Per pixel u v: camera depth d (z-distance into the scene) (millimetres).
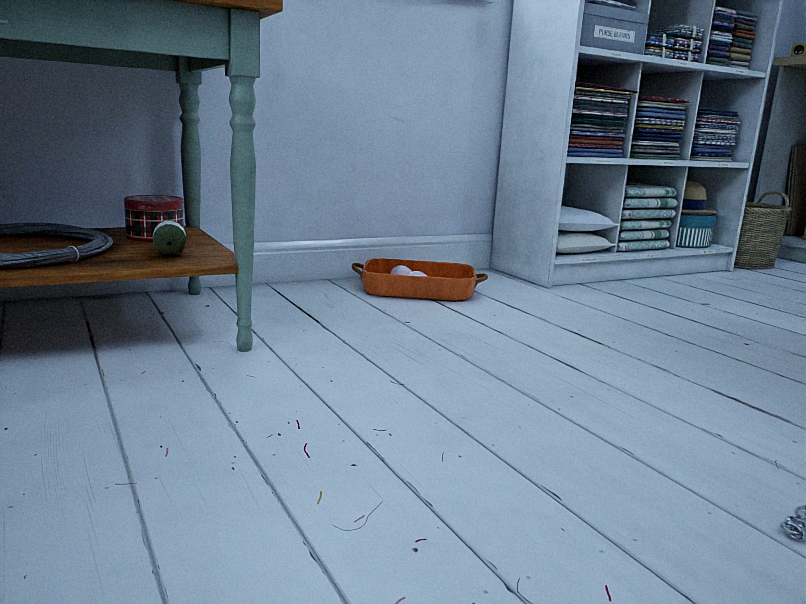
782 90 3014
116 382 1268
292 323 1695
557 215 2171
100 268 1314
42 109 1695
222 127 1923
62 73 1697
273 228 2076
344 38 2033
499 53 2316
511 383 1373
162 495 902
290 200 2080
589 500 948
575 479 1004
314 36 1987
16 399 1170
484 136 2373
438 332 1688
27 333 1511
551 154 2161
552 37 2115
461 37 2228
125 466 974
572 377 1426
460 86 2274
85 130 1755
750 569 814
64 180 1760
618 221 2366
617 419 1226
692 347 1679
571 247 2268
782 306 2163
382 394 1280
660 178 2575
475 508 913
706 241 2621
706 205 2770
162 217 1605
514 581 769
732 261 2692
